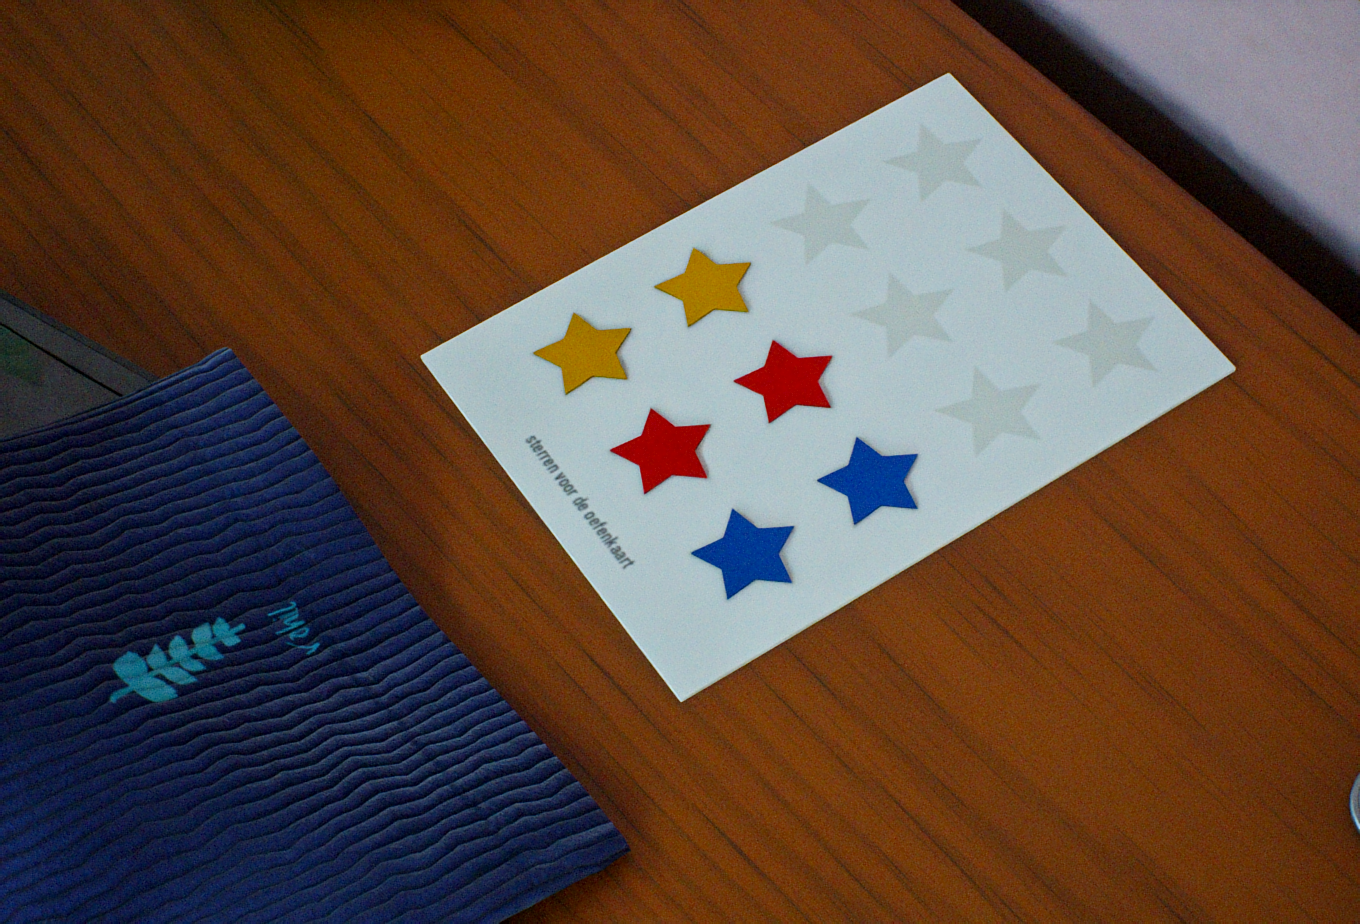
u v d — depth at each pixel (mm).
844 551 556
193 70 643
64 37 653
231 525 552
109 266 611
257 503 555
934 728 533
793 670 542
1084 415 571
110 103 639
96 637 526
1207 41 602
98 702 516
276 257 609
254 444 562
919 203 605
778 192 609
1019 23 663
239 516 553
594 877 520
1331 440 565
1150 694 534
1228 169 625
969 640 544
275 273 607
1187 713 531
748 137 620
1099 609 546
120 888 499
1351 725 527
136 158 629
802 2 643
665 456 571
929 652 543
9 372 566
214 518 552
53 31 654
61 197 624
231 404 567
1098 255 594
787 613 548
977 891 513
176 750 515
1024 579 551
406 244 609
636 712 539
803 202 607
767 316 590
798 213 605
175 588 540
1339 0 554
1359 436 565
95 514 545
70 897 497
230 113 635
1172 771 524
